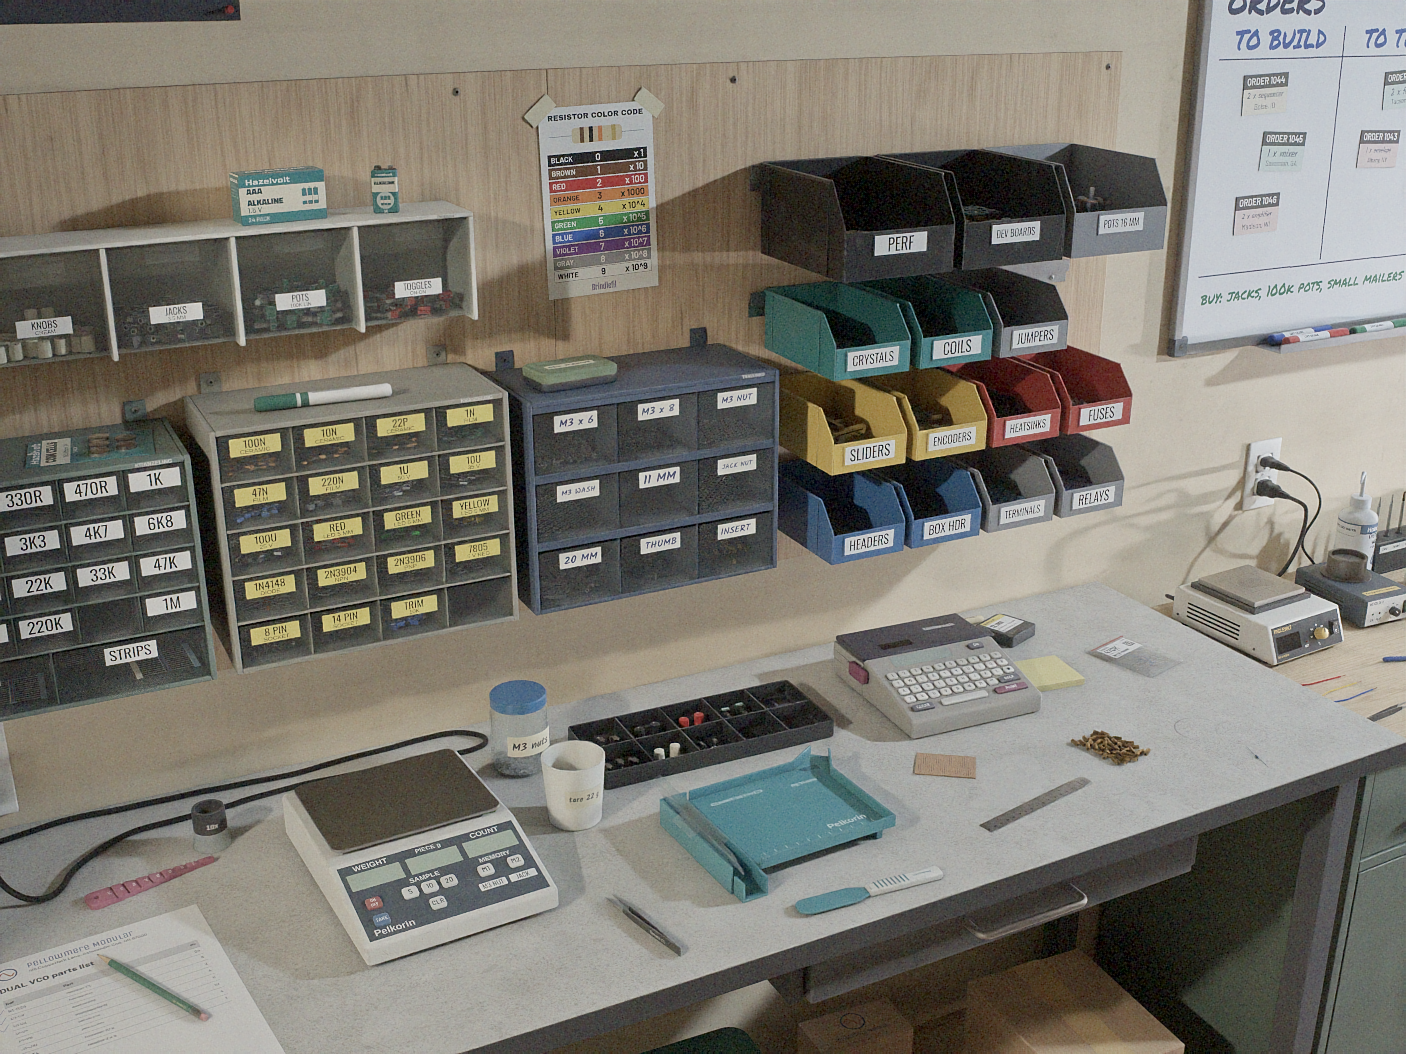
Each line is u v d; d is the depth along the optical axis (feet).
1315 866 6.344
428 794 5.288
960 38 6.362
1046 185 6.085
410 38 5.323
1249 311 7.581
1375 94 7.543
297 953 4.795
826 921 4.964
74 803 5.589
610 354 6.013
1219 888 7.556
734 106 5.936
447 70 5.417
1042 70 6.555
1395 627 7.598
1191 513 7.868
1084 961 7.625
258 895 5.095
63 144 4.871
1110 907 8.357
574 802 5.426
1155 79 6.906
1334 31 7.287
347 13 5.198
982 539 7.254
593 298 5.907
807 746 6.073
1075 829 5.482
